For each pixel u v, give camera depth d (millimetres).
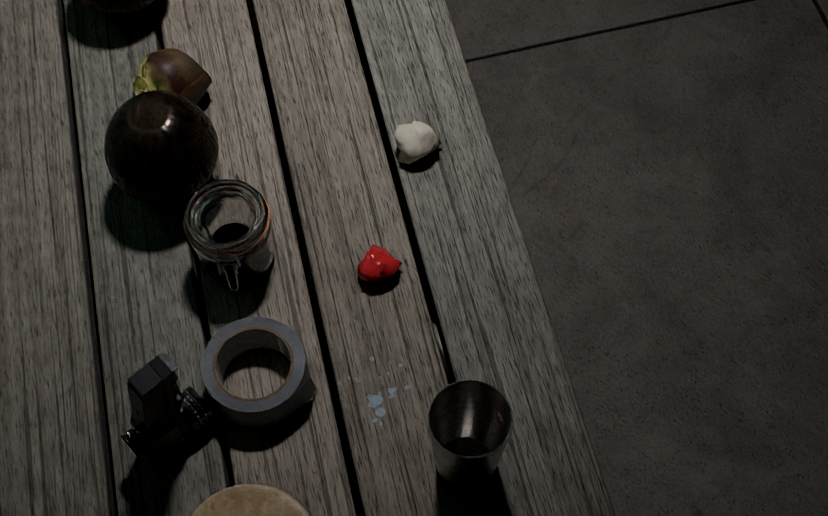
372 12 1315
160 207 1219
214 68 1302
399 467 1050
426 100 1246
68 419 1113
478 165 1198
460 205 1177
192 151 1121
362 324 1125
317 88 1271
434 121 1232
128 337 1148
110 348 1145
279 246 1179
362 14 1315
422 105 1244
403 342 1110
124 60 1324
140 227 1210
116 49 1333
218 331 1088
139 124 1110
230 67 1300
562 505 1016
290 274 1161
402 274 1146
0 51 1353
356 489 1477
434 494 1034
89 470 1084
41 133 1286
